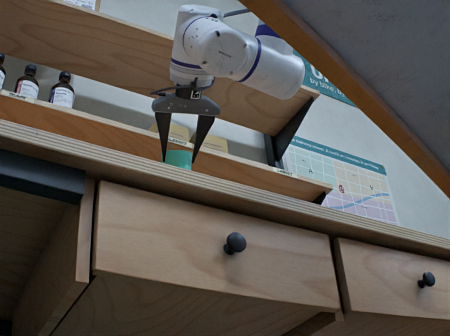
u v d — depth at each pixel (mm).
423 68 678
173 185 785
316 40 607
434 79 696
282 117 1941
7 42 1568
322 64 631
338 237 915
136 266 694
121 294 745
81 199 731
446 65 675
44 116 1328
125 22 1568
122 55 1660
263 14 568
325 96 2479
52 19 1520
